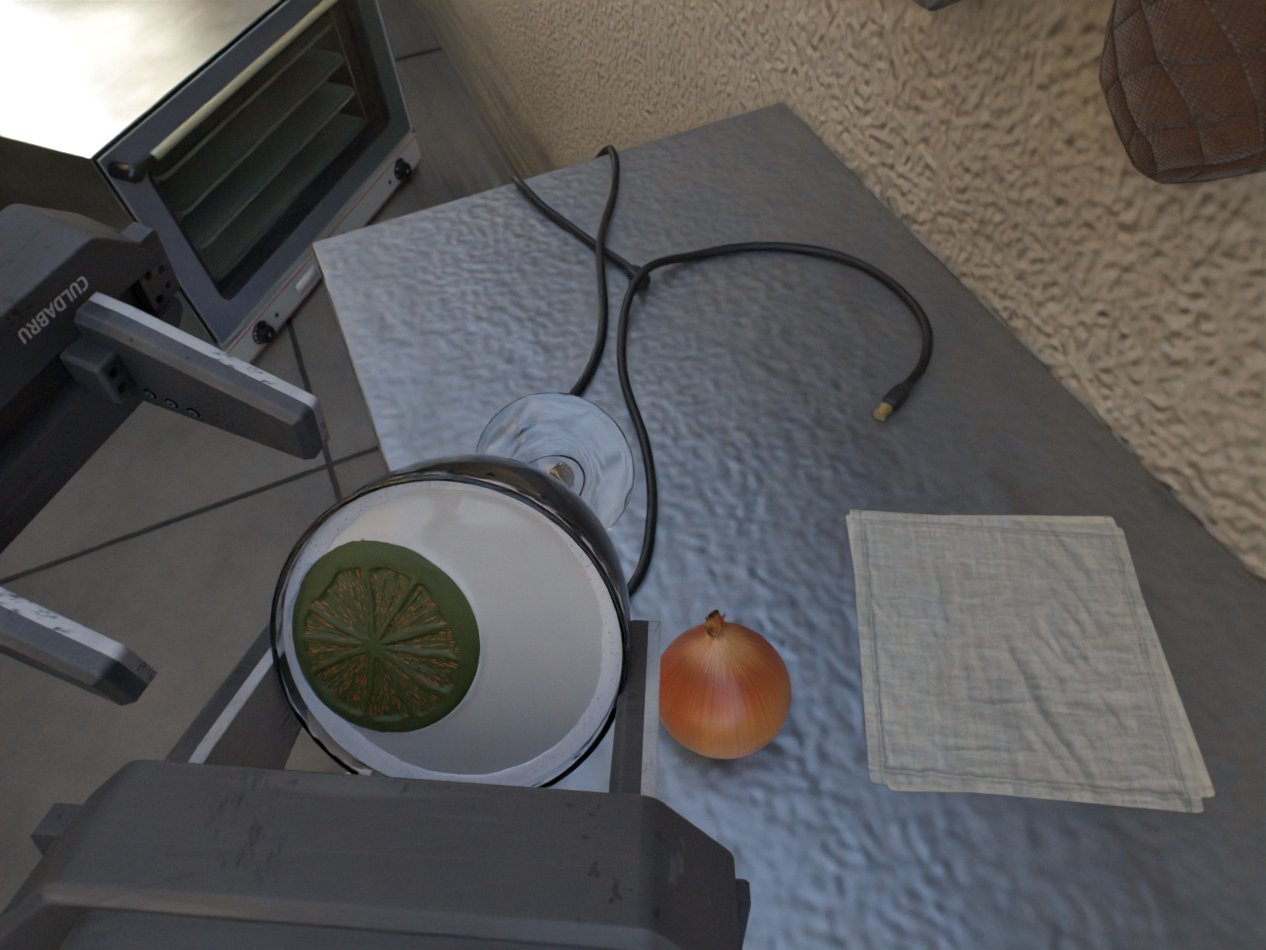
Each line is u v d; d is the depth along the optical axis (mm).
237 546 1534
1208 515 531
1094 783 441
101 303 194
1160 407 536
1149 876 417
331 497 1589
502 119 2086
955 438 576
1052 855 424
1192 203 466
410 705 181
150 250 211
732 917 129
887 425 584
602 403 605
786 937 407
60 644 157
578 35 1325
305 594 175
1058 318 590
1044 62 523
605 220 706
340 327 660
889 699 471
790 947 405
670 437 585
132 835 124
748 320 648
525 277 684
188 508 1586
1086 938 403
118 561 1524
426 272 692
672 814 132
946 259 681
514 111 1932
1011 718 462
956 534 530
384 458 584
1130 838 427
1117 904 411
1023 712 464
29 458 198
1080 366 587
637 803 130
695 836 134
